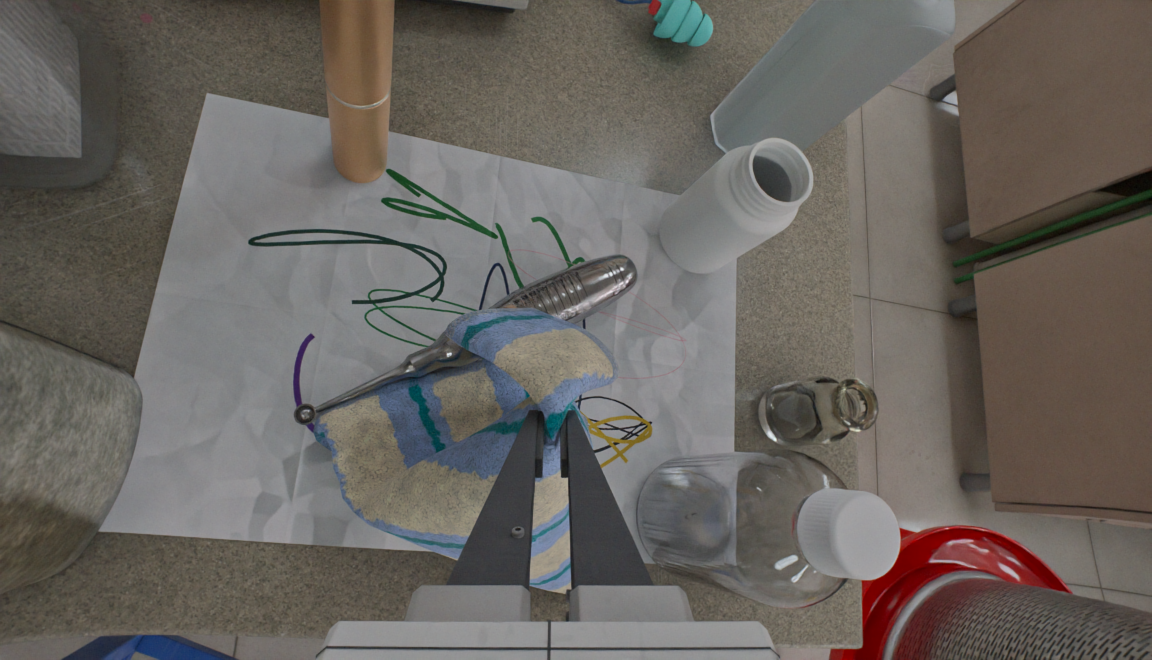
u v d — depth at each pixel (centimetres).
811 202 41.5
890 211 156.8
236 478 28.6
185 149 31.2
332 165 33.0
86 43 30.9
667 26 38.8
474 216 34.6
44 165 29.3
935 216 160.8
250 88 32.7
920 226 158.6
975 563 103.3
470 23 37.2
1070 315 123.9
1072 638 73.6
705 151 40.0
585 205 36.7
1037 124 136.4
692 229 34.0
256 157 32.0
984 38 152.9
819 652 126.2
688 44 40.2
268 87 33.0
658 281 36.9
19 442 18.8
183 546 27.5
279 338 30.4
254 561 28.2
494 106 36.5
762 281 39.1
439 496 23.3
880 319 148.6
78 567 26.4
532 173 36.1
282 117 32.8
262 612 27.9
